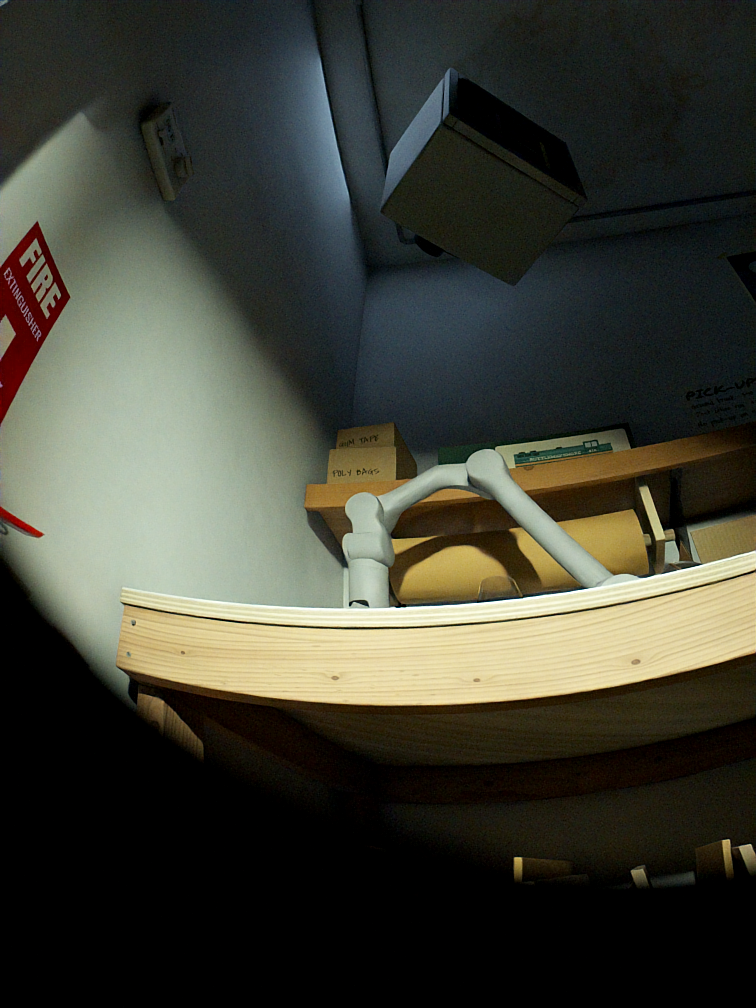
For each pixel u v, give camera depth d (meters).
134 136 0.768
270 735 0.509
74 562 0.387
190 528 0.669
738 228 2.573
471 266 2.412
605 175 2.459
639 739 0.810
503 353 1.984
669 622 0.488
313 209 1.743
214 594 0.653
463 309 2.184
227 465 0.861
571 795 0.747
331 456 1.295
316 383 1.469
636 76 2.323
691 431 1.672
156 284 0.778
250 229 1.222
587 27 2.212
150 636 0.392
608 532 1.148
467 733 0.666
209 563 0.680
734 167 2.563
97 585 0.407
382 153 2.214
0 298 0.410
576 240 2.549
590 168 2.434
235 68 1.227
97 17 0.664
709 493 1.376
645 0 2.214
